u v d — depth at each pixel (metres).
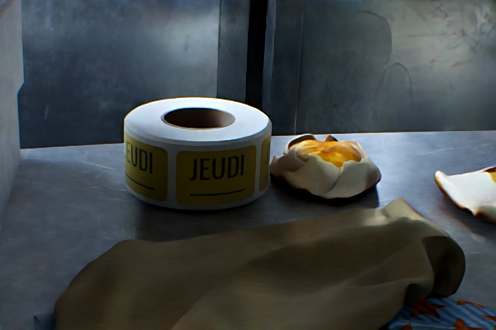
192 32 1.283
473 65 1.391
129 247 0.438
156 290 0.401
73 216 0.488
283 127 1.348
